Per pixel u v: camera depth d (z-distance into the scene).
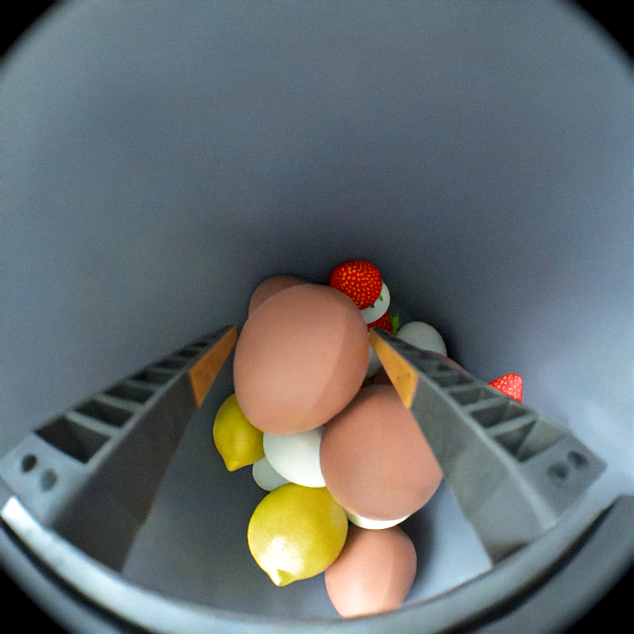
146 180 0.055
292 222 0.116
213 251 0.115
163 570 0.057
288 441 0.114
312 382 0.073
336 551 0.074
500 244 0.073
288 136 0.059
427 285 0.153
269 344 0.075
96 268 0.066
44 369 0.053
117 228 0.063
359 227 0.121
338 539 0.079
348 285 0.125
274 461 0.112
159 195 0.065
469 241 0.087
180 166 0.058
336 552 0.074
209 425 0.175
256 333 0.080
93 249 0.060
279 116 0.050
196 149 0.055
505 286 0.088
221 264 0.130
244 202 0.090
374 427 0.074
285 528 0.077
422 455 0.064
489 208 0.063
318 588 0.082
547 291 0.064
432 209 0.083
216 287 0.146
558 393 0.068
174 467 0.124
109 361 0.092
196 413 0.166
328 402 0.077
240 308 0.189
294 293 0.086
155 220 0.074
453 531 0.091
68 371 0.067
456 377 0.055
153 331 0.119
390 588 0.054
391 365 0.074
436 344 0.163
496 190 0.054
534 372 0.086
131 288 0.090
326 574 0.074
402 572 0.063
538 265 0.062
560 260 0.050
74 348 0.069
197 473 0.138
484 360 0.133
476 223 0.074
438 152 0.054
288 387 0.073
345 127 0.054
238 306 0.185
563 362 0.065
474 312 0.126
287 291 0.089
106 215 0.055
